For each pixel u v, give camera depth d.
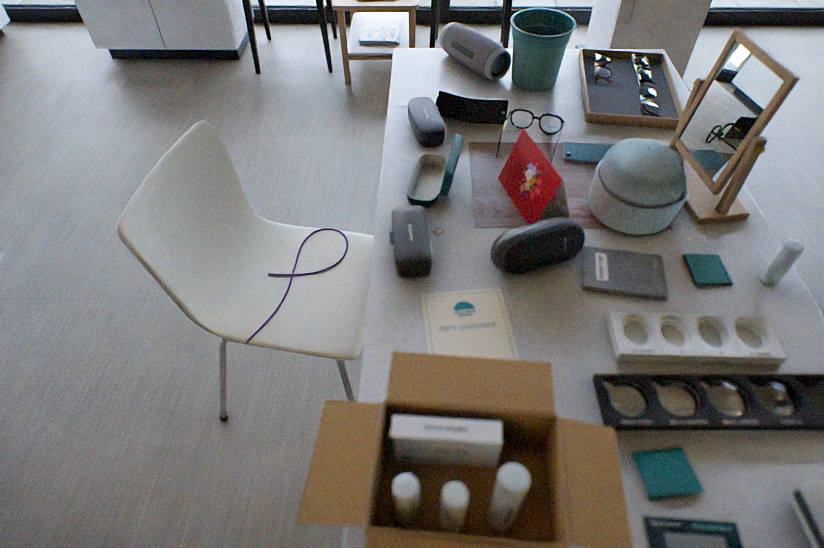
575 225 0.991
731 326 0.914
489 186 1.191
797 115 2.734
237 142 2.597
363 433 0.721
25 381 1.732
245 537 1.420
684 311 0.961
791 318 0.949
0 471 1.539
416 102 1.336
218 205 1.384
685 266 1.032
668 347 0.887
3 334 1.854
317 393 1.700
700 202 1.127
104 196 2.336
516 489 0.616
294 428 1.622
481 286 1.001
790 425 0.795
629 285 0.988
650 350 0.883
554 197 1.096
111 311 1.919
